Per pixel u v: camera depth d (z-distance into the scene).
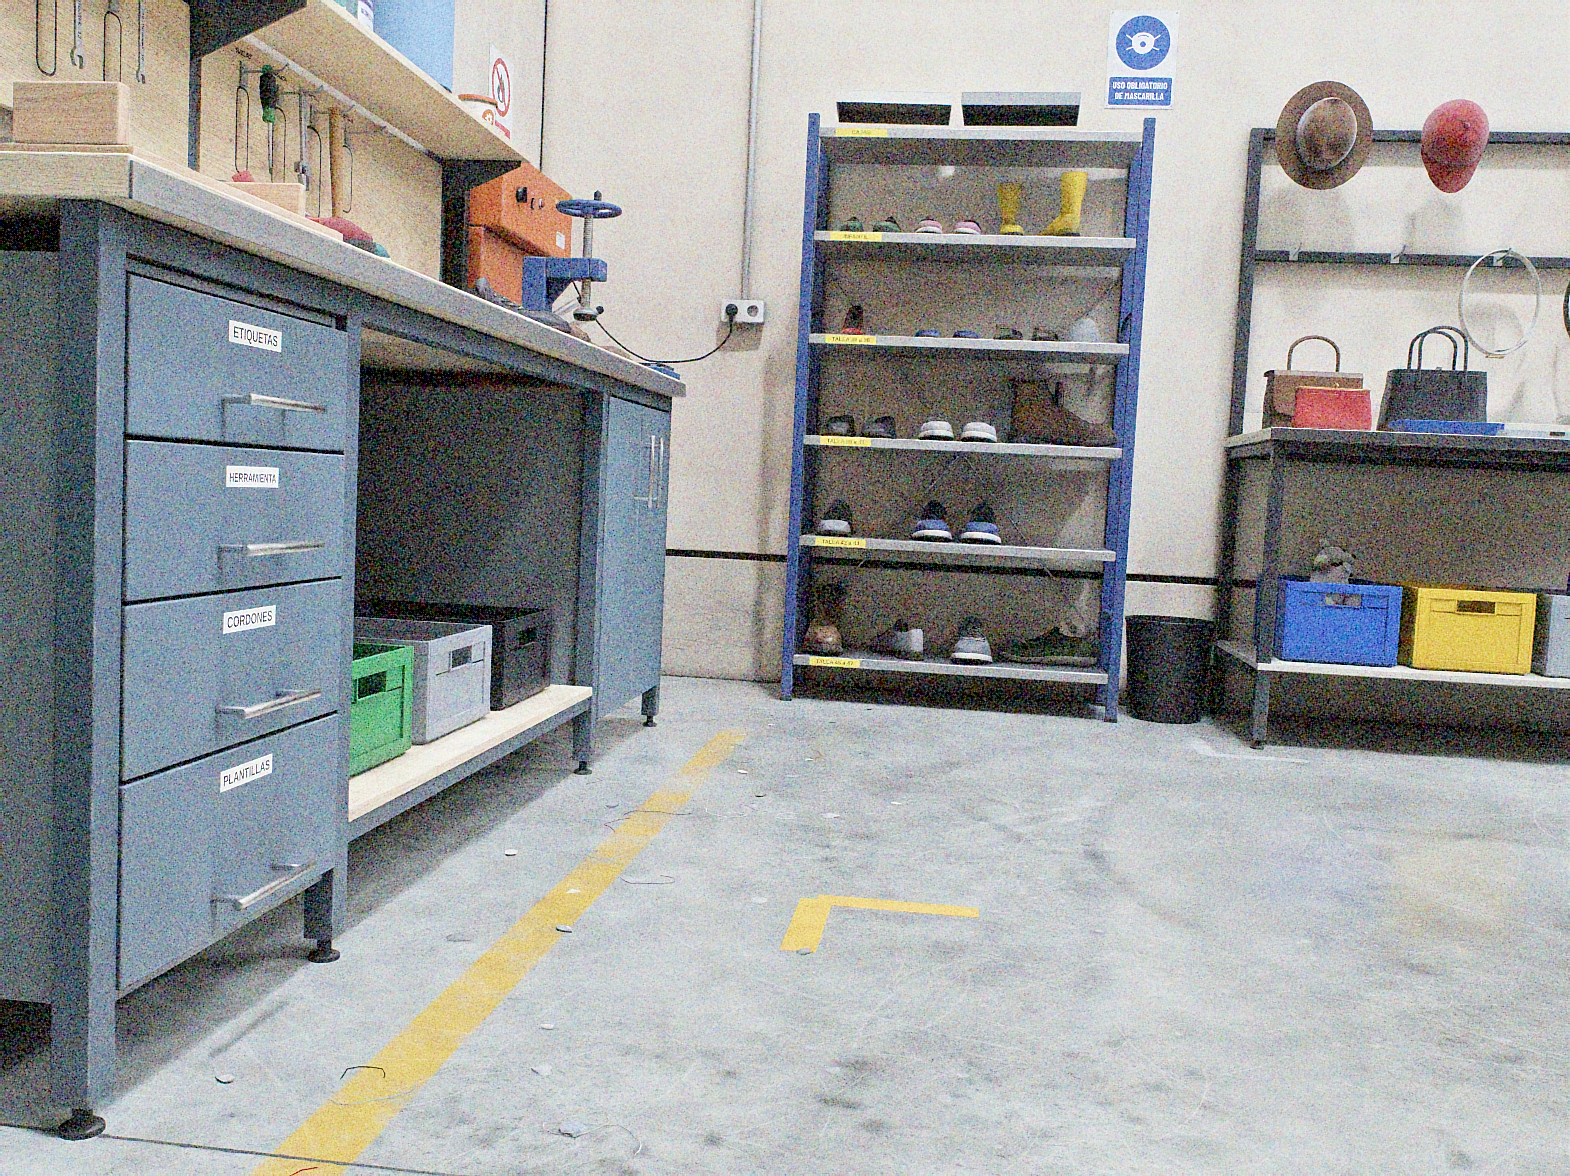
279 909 1.979
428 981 1.727
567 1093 1.430
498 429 2.996
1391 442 3.592
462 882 2.153
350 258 1.634
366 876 2.160
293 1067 1.461
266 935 1.867
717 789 2.902
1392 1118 1.465
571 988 1.726
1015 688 4.439
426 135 3.355
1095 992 1.801
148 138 2.321
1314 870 2.474
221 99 2.535
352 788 1.913
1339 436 3.608
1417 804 3.093
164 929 1.379
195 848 1.428
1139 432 4.339
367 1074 1.453
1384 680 4.293
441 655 2.285
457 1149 1.301
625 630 3.212
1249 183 4.209
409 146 3.372
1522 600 3.673
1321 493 4.281
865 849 2.470
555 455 2.984
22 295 1.279
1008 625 4.430
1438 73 4.162
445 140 3.396
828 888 2.216
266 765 1.565
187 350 1.362
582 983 1.745
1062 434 4.157
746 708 3.982
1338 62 4.196
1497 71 4.140
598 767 3.067
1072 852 2.519
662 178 4.480
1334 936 2.091
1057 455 4.025
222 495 1.441
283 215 1.510
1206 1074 1.557
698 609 4.555
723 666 4.557
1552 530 4.202
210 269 1.404
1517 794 3.263
